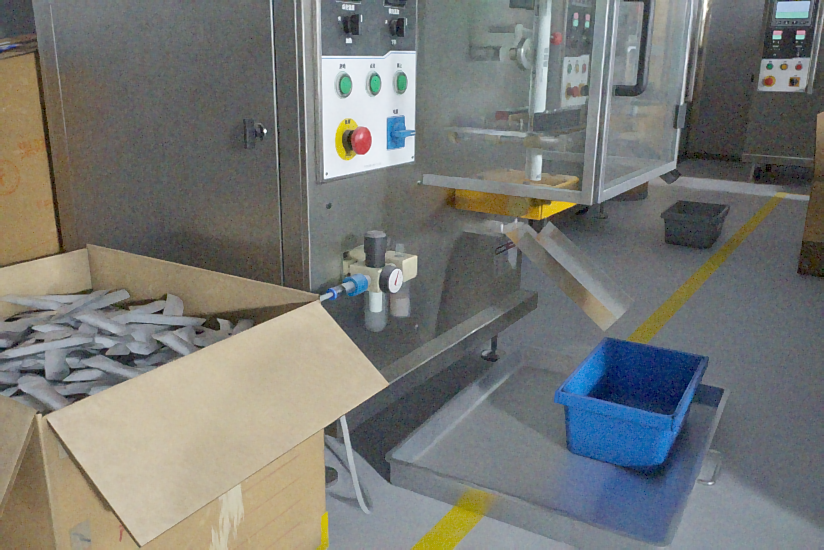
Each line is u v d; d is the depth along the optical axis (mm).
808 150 3918
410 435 1249
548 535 1063
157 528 618
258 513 898
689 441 1333
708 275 2361
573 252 1399
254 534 898
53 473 646
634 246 2711
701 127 5038
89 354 930
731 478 1225
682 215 2680
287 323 875
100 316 953
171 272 1073
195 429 705
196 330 988
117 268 1138
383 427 1378
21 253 1359
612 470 1237
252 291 994
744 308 2056
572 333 1855
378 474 1224
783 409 1468
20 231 1350
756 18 4707
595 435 1247
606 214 3253
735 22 4777
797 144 3940
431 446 1304
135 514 616
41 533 669
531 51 1286
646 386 1462
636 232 2927
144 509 623
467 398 1422
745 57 4792
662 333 1863
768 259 2559
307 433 778
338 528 1084
